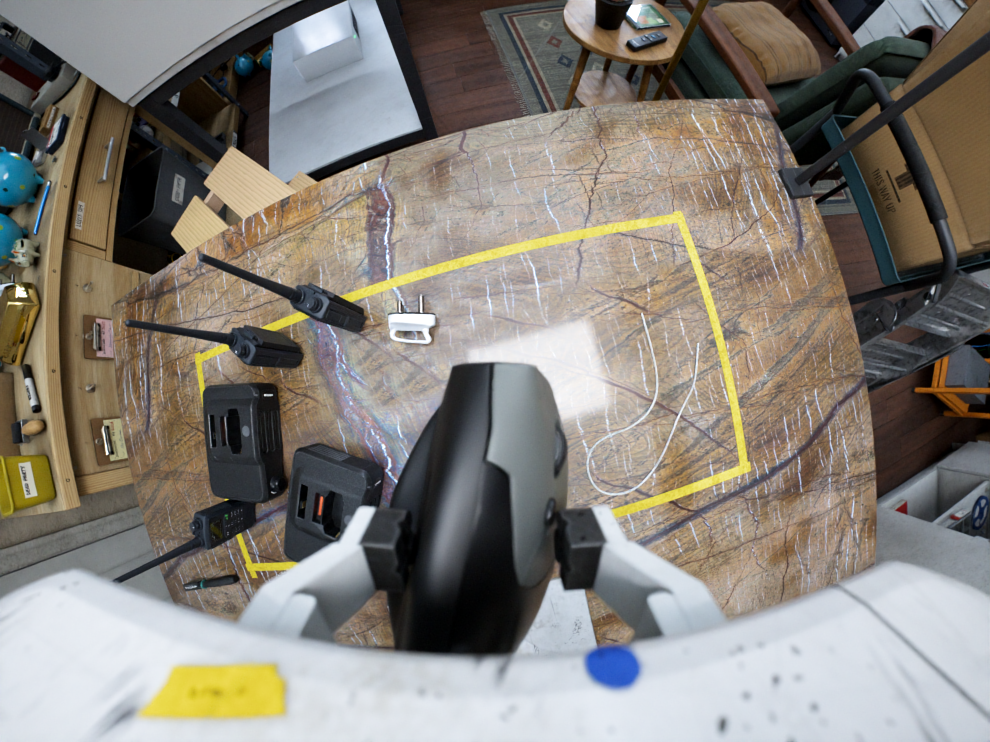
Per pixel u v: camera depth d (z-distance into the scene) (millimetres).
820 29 1091
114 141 493
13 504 260
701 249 419
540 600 87
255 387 402
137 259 959
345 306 383
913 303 522
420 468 118
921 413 1067
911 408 1073
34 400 337
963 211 242
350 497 378
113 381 512
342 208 450
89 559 584
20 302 311
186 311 467
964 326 532
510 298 434
